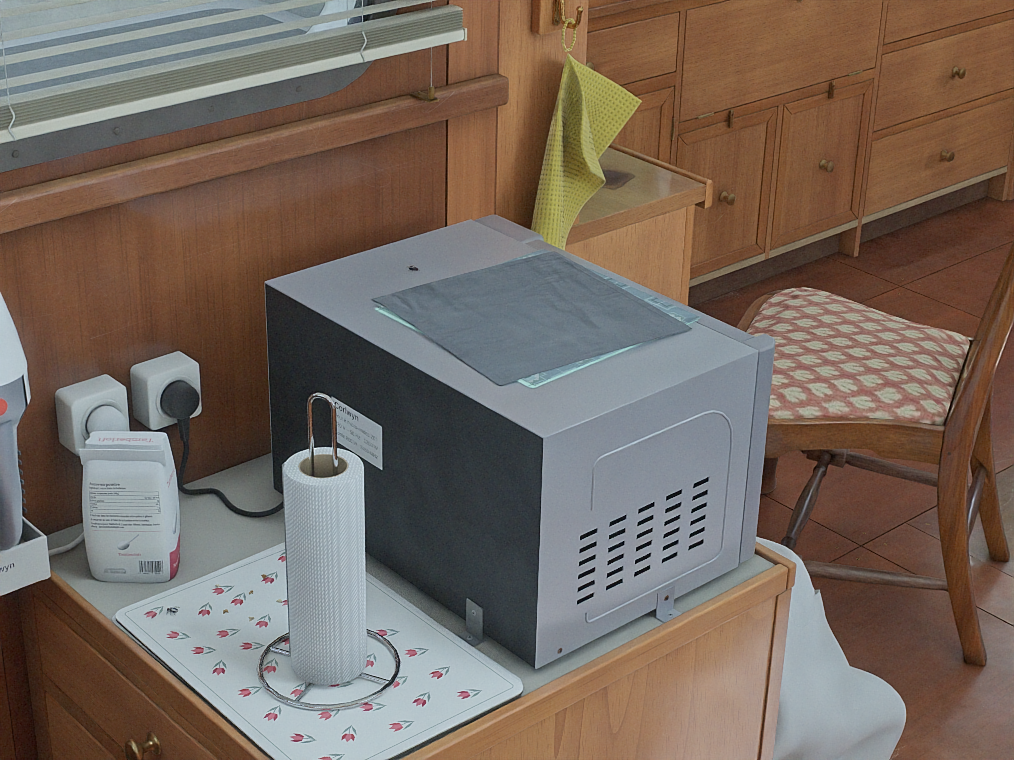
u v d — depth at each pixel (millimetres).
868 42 4280
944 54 4507
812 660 2372
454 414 1705
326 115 1979
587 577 1725
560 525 1669
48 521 1935
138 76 1754
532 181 2329
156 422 1940
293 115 1960
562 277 1919
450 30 1998
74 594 1828
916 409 2875
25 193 1752
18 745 2018
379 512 1857
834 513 3434
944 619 3123
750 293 4345
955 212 4855
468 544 1749
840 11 4167
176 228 1910
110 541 1834
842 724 2393
